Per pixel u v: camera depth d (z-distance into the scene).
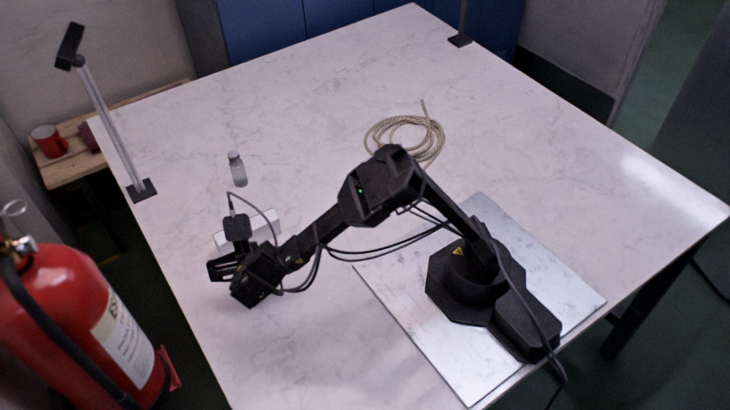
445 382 0.946
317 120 1.450
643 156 1.340
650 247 1.145
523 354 0.959
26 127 1.913
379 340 1.002
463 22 1.653
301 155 1.354
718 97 1.793
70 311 0.667
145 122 1.451
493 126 1.425
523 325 0.951
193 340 1.833
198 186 1.283
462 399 0.915
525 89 1.537
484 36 2.374
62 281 0.664
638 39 2.159
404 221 1.201
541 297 1.052
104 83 1.981
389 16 1.831
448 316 1.016
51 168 1.778
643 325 1.855
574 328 1.015
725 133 1.768
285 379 0.952
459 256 1.022
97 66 1.927
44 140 1.742
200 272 1.112
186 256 1.140
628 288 1.075
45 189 1.955
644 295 1.491
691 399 1.678
